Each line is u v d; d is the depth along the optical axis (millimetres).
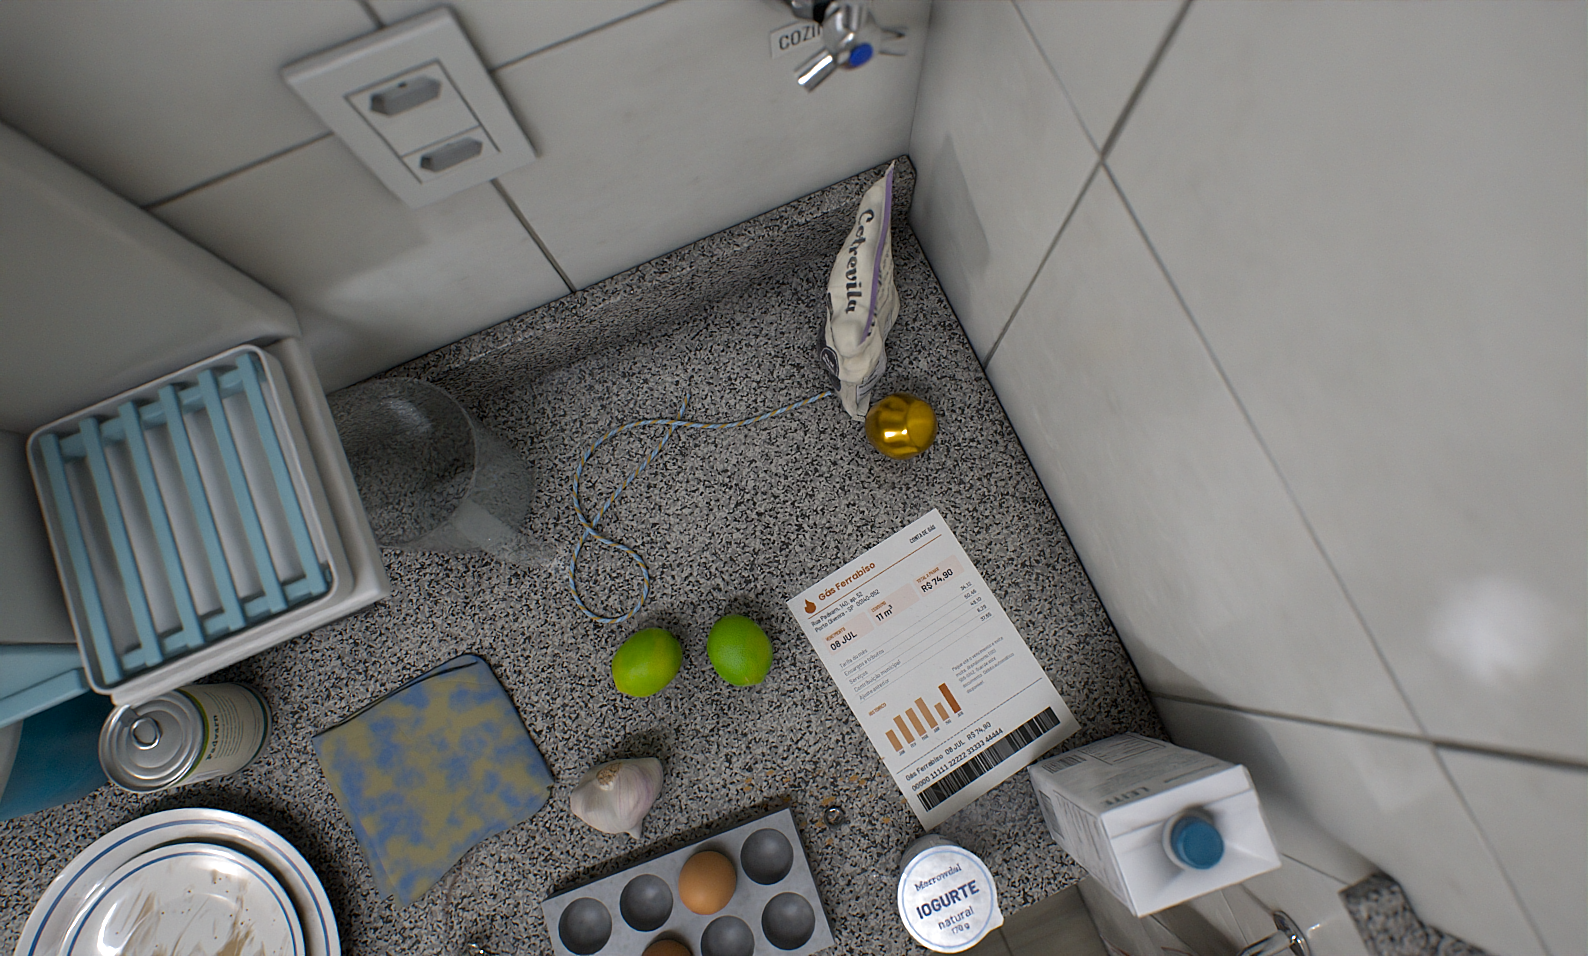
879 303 629
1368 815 450
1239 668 523
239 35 368
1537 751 315
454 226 549
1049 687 700
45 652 461
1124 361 498
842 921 668
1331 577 393
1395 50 252
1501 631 307
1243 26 304
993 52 493
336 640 715
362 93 411
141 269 425
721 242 694
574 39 450
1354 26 262
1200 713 612
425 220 532
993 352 720
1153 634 636
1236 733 567
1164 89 360
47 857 685
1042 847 677
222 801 691
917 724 696
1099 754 638
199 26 357
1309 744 479
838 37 445
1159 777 529
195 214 450
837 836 680
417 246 552
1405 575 343
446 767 689
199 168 424
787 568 722
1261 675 499
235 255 490
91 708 648
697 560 724
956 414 746
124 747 625
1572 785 305
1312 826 517
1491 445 278
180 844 663
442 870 672
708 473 738
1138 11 355
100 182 407
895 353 757
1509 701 318
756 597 717
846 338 578
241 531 500
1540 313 243
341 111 416
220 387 501
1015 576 718
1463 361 275
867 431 712
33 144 367
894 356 757
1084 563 719
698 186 625
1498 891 372
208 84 384
